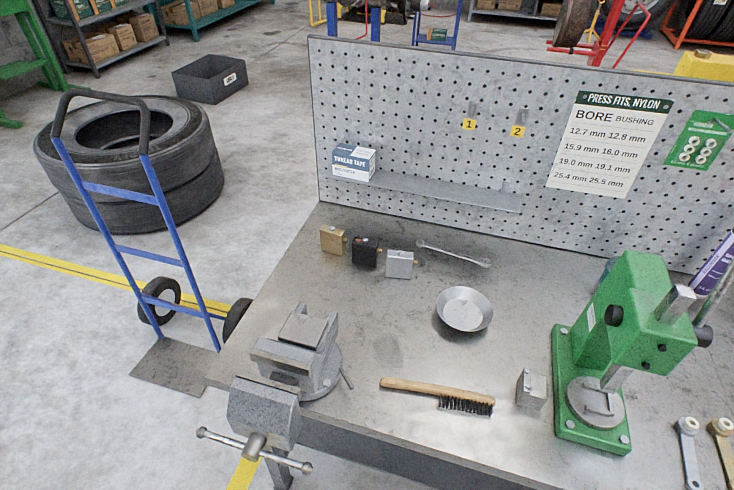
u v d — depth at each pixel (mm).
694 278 1161
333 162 1255
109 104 2825
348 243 1311
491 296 1159
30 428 1743
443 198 1203
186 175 2557
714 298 680
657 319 680
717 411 922
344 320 1086
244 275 2421
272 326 1067
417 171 1278
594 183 1138
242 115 3980
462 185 1255
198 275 2413
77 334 2095
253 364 984
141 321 2037
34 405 1817
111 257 2509
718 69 1356
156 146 2409
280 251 2579
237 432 798
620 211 1170
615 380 802
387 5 4078
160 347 2041
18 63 3931
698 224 1129
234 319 1891
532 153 1134
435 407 915
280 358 794
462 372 980
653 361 702
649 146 1035
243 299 1982
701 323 705
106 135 3005
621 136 1038
